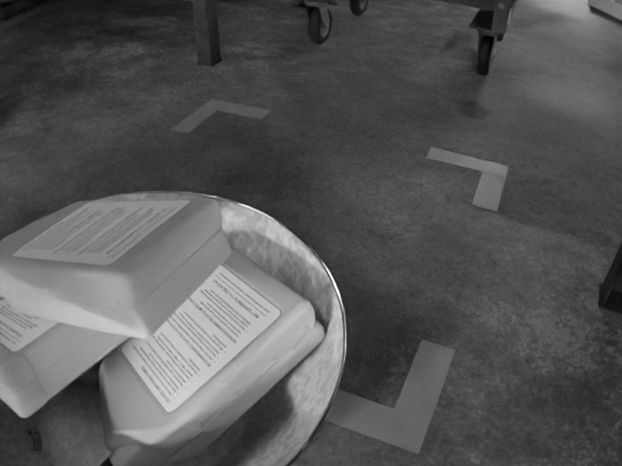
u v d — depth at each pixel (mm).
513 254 731
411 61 1266
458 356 597
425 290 678
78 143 969
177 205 469
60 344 433
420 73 1209
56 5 1849
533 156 935
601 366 577
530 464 487
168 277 410
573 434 510
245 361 463
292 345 494
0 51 1466
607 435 504
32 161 924
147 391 468
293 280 595
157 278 394
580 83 1220
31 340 414
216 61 1248
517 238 757
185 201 474
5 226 775
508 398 551
